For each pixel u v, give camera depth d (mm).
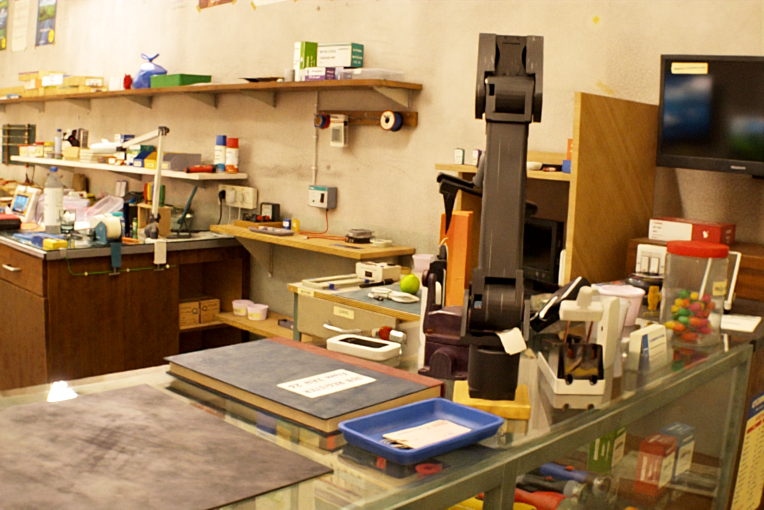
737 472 1439
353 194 3094
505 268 991
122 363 3146
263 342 1180
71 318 2967
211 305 3475
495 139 1026
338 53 2941
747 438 1449
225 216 3668
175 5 3890
